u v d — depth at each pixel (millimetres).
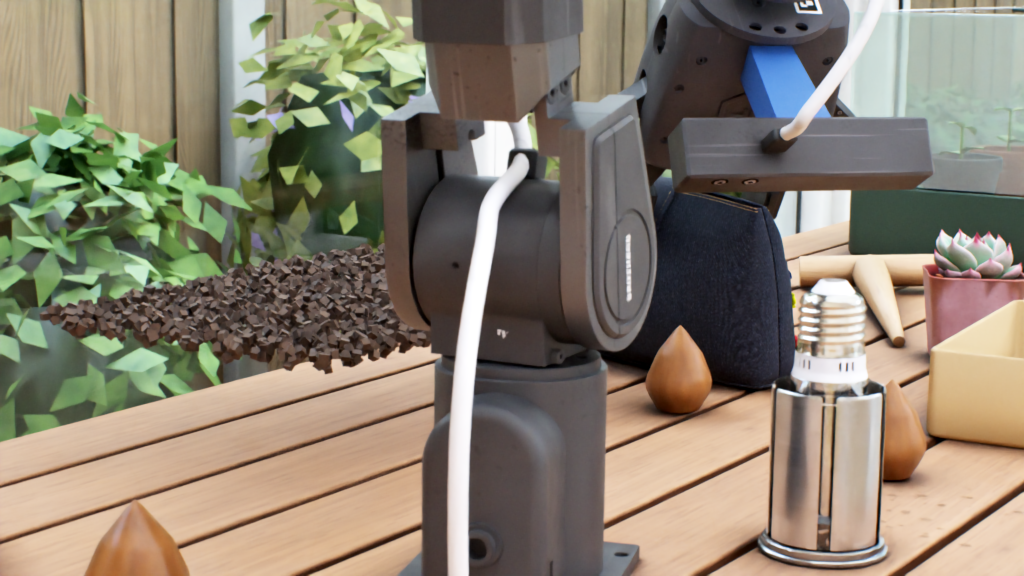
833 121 893
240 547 741
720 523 782
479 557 647
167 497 810
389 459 878
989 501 820
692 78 946
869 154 893
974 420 919
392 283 681
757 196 1051
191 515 784
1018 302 1067
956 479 854
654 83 961
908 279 1351
